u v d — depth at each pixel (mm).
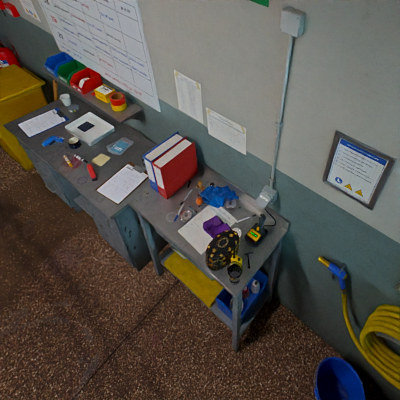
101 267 2954
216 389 2392
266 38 1388
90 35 2365
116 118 2393
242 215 2132
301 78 1383
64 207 3375
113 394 2386
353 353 2400
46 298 2788
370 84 1202
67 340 2591
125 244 2591
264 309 2738
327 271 2057
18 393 2435
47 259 3006
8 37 3526
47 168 2901
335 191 1624
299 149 1625
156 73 2098
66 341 2587
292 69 1387
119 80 2463
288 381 2430
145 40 1965
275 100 1548
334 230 1795
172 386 2401
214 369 2462
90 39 2398
